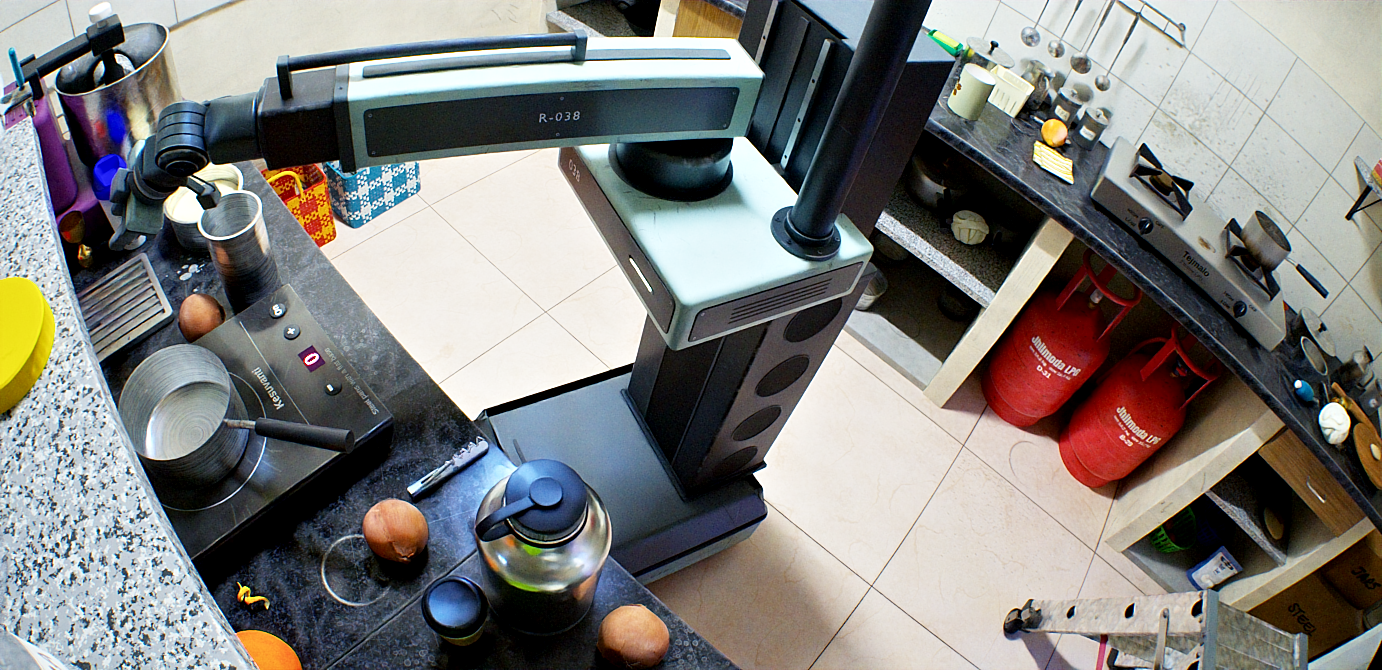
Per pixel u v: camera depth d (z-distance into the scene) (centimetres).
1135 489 188.7
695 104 75.7
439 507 76.9
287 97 59.8
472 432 84.5
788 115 87.8
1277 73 130.1
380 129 63.8
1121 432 179.3
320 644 62.3
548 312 207.1
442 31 219.4
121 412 59.6
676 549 143.5
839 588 165.3
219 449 62.9
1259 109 139.6
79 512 23.5
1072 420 202.9
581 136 73.9
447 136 67.6
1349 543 115.5
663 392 141.9
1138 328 203.5
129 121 83.9
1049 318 187.4
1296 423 119.8
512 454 144.9
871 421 202.9
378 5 190.8
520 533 53.9
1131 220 148.3
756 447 143.0
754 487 150.9
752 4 87.3
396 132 64.9
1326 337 138.8
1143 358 182.2
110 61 81.8
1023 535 184.0
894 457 195.6
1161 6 148.4
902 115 82.9
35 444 24.6
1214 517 188.8
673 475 148.1
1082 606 135.8
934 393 209.9
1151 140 171.3
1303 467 122.8
